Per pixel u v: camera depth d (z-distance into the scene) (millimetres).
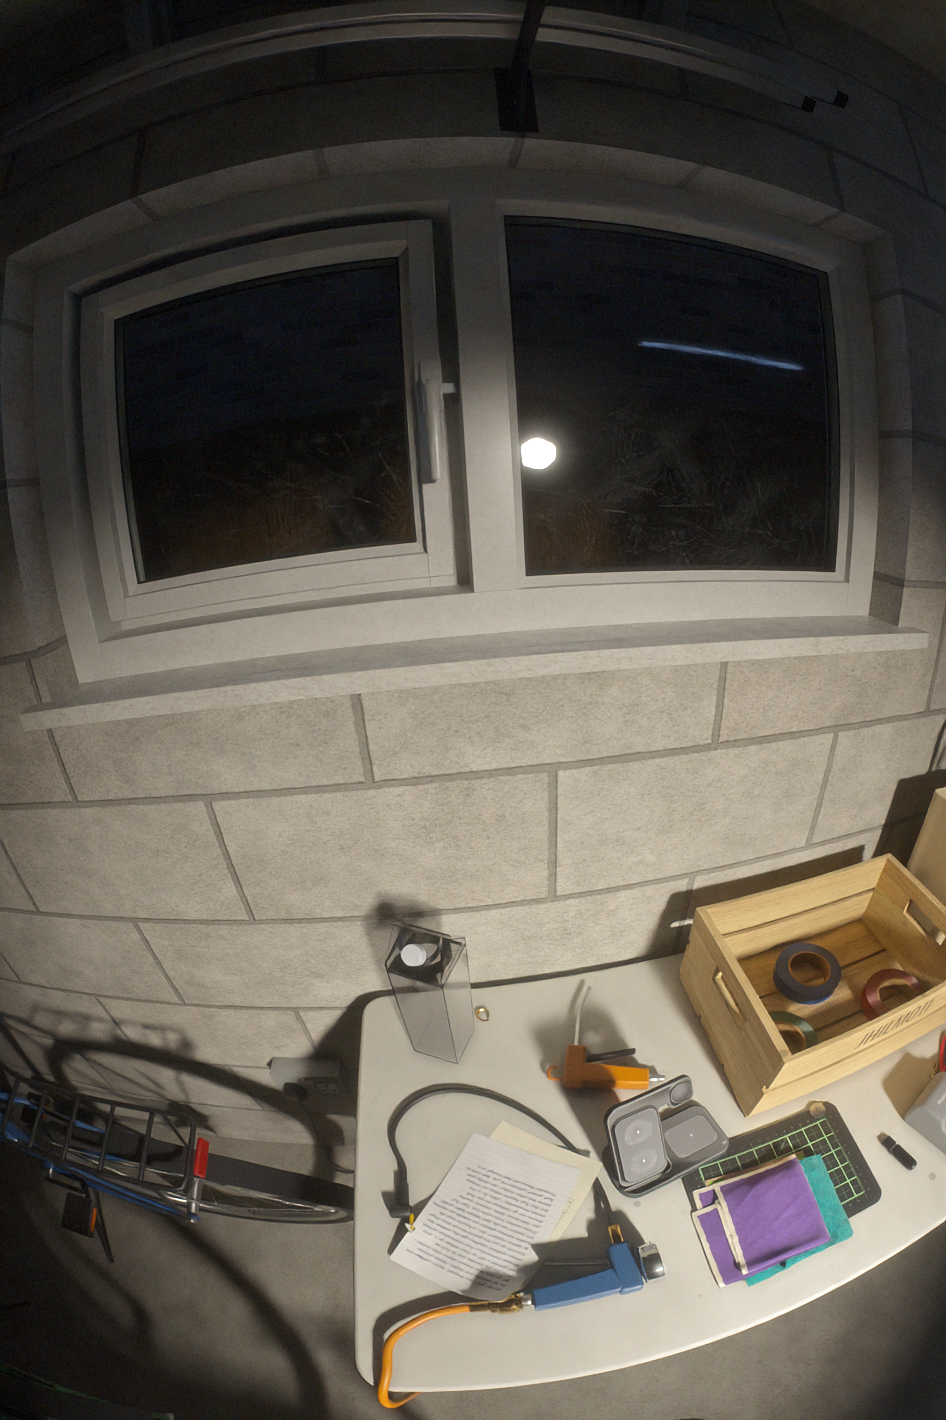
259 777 623
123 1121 1008
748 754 692
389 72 292
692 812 718
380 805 656
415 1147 526
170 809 627
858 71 249
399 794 653
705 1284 314
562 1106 577
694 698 647
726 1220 376
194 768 608
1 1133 403
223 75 254
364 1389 439
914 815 808
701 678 637
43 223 297
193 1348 444
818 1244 302
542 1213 434
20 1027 817
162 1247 682
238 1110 964
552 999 752
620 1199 441
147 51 148
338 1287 686
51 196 281
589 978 784
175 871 666
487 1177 485
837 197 380
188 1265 657
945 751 757
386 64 285
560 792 677
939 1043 514
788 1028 606
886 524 628
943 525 585
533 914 759
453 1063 652
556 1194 457
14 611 494
